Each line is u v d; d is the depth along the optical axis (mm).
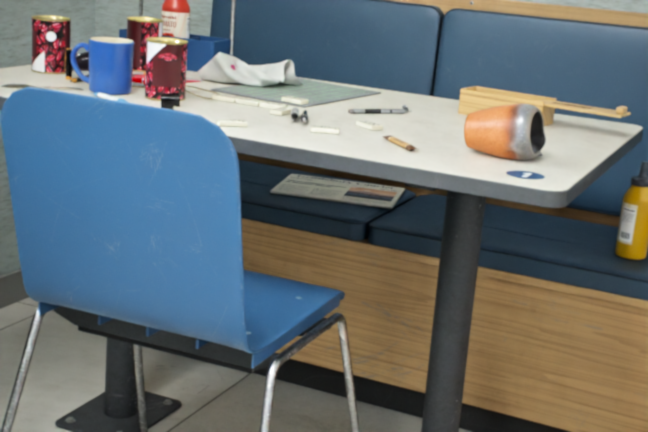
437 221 2460
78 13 3073
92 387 2548
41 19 2185
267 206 2513
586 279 2243
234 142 1760
